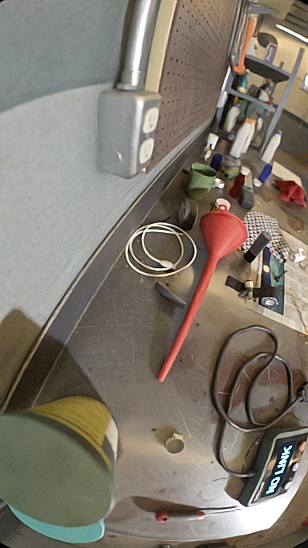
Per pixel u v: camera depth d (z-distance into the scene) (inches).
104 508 2.24
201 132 28.69
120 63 4.41
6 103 2.36
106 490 2.71
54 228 7.14
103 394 11.03
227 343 13.63
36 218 5.84
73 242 9.12
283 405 11.31
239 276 17.44
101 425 6.50
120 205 12.81
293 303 16.71
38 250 6.71
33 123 3.54
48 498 2.04
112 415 9.85
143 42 3.19
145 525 4.76
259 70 27.92
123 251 17.07
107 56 3.64
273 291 15.05
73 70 3.19
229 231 14.99
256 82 120.35
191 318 13.39
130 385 11.63
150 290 15.50
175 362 12.84
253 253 17.37
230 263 18.08
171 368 12.58
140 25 2.41
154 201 20.27
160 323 14.22
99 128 6.20
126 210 14.33
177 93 8.82
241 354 13.59
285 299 16.82
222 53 11.21
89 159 7.01
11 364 6.94
